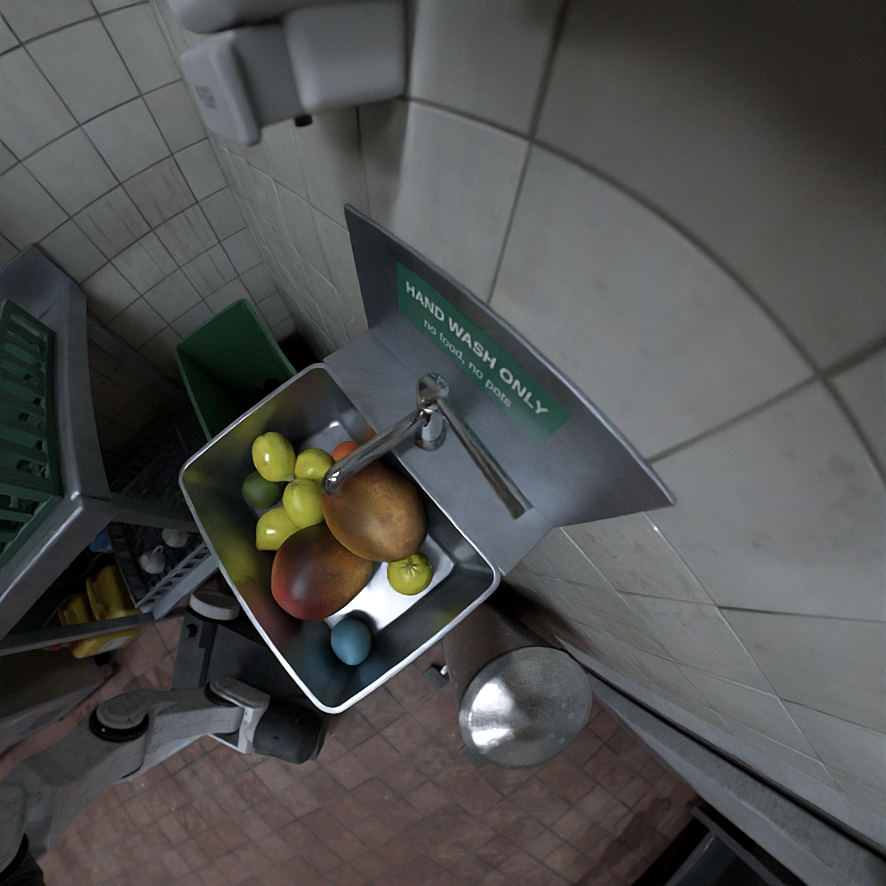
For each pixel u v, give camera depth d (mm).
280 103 84
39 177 248
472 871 631
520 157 104
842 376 54
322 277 462
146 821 550
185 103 354
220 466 393
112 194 390
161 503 886
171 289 705
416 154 144
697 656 232
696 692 276
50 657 546
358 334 510
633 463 171
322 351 1021
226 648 806
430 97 105
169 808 603
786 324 65
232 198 635
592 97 64
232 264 809
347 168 201
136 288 610
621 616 349
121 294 584
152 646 885
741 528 125
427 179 154
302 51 67
